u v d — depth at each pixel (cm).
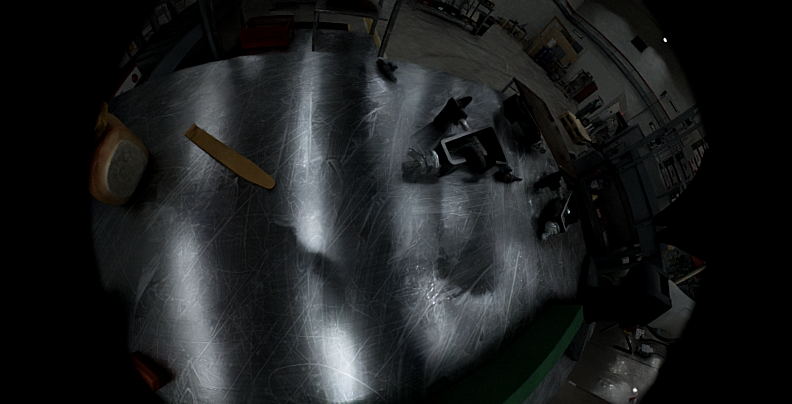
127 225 5.2
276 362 8.0
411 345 11.6
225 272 8.9
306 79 16.9
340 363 9.5
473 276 15.5
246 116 13.1
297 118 14.9
